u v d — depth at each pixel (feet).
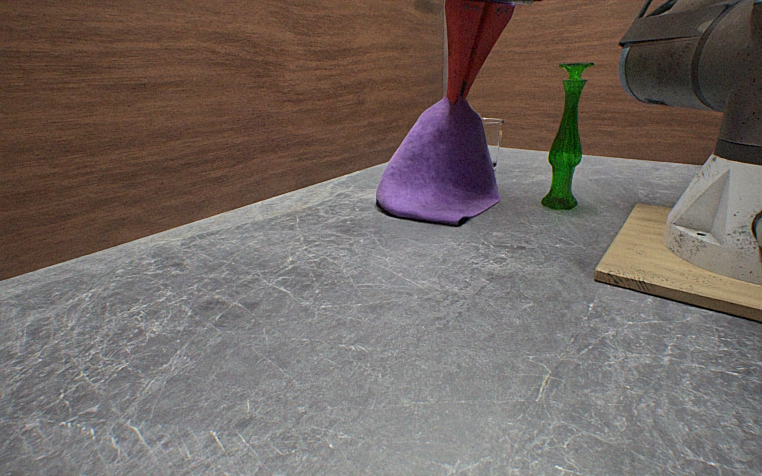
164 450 0.634
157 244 1.412
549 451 0.609
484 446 0.620
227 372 0.794
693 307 0.948
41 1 1.145
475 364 0.792
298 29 1.817
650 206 1.495
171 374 0.794
